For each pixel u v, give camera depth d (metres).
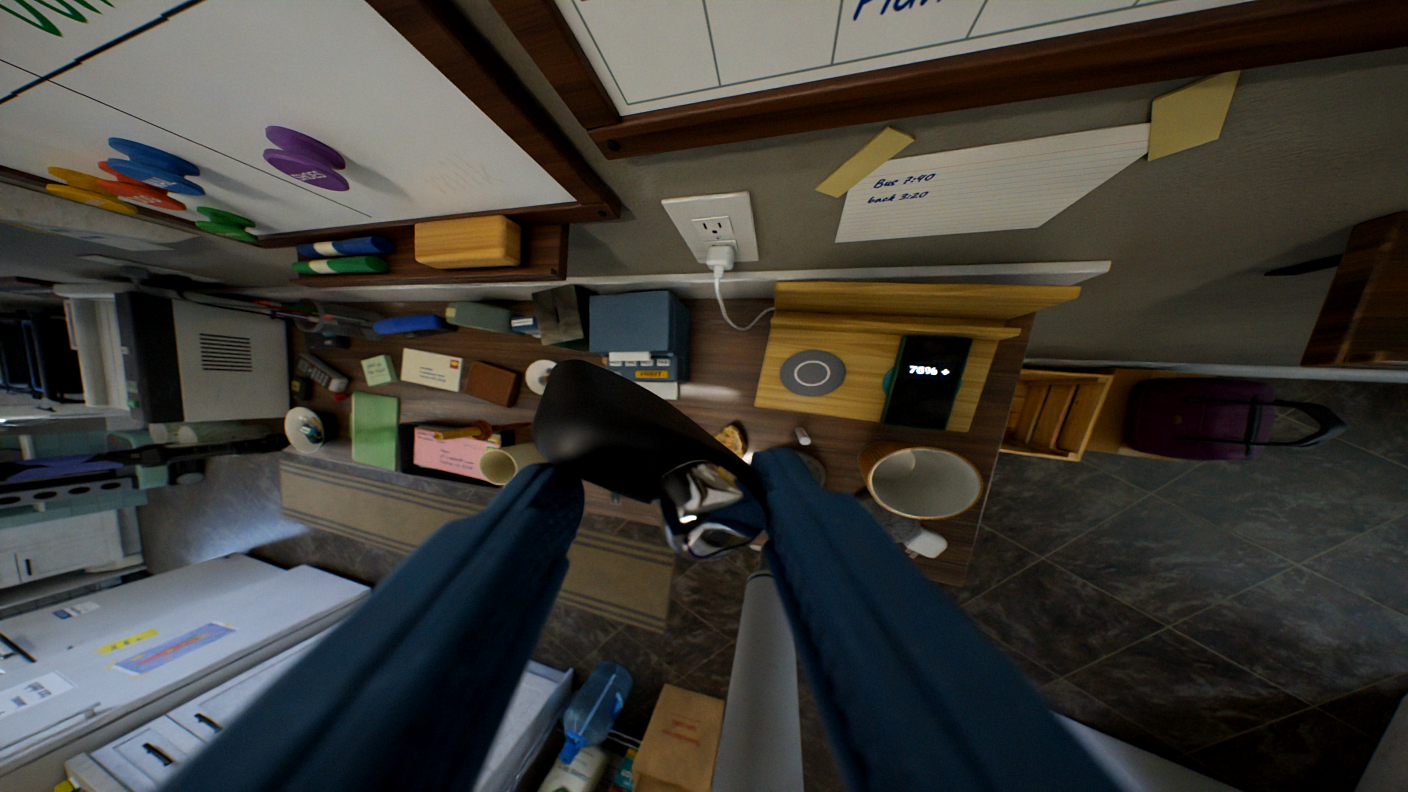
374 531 1.910
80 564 2.589
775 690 0.472
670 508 0.067
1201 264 0.275
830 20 0.108
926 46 0.114
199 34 0.128
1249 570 0.872
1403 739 0.809
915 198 0.210
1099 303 0.390
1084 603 0.983
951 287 0.285
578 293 0.420
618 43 0.120
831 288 0.312
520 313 0.543
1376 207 0.191
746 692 0.470
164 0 0.116
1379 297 0.196
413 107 0.156
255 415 0.695
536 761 1.404
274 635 1.548
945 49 0.115
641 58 0.125
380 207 0.259
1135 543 0.933
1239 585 0.881
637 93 0.141
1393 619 0.808
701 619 1.361
